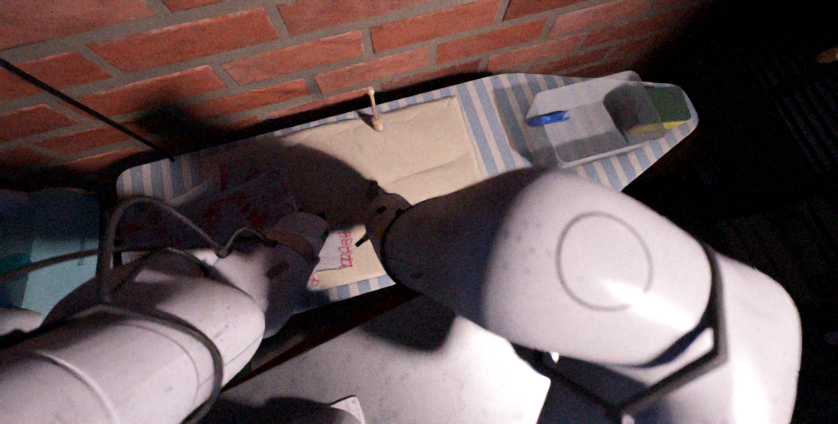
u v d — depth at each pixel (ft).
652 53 2.737
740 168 2.453
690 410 0.332
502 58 2.163
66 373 0.361
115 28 1.234
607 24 2.149
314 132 1.725
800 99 2.243
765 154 2.270
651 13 2.174
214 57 1.494
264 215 1.583
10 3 1.050
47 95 1.432
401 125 1.739
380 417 1.527
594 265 0.294
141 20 1.233
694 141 2.905
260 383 1.558
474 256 0.332
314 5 1.379
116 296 0.502
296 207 1.599
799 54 2.329
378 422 1.522
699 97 2.604
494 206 0.333
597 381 0.396
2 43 1.160
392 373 1.574
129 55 1.350
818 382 4.047
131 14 1.195
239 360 0.647
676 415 0.335
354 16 1.493
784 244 4.077
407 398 1.548
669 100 1.676
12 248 1.394
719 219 4.409
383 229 1.033
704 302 0.312
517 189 0.334
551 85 1.819
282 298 0.922
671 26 2.414
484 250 0.323
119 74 1.435
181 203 1.629
